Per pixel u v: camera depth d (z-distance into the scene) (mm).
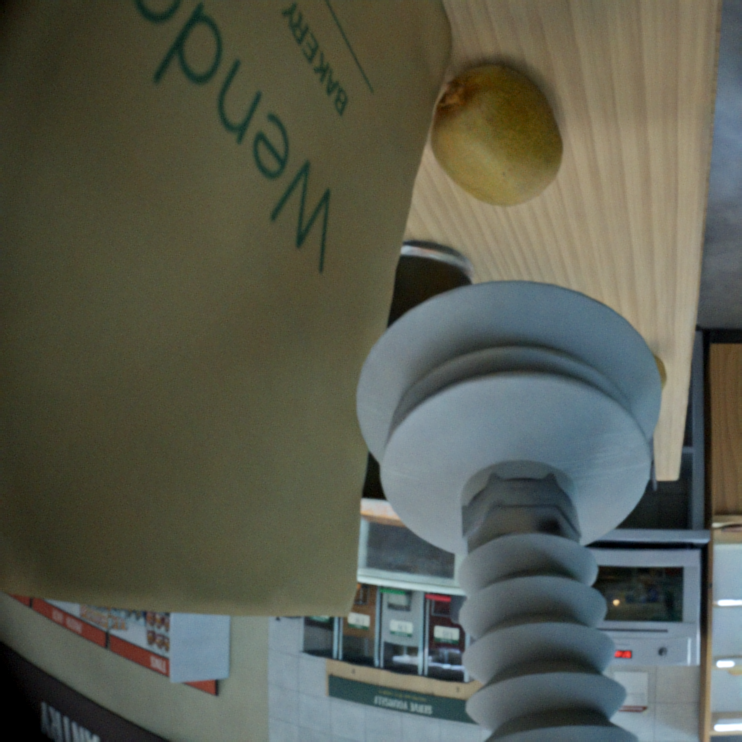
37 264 52
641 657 2105
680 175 287
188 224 84
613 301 414
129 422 70
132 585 66
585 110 247
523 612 59
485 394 71
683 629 2132
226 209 95
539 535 65
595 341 85
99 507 62
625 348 87
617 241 344
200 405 88
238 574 93
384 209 164
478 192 221
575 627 56
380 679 2560
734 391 2434
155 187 75
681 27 205
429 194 303
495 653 55
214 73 86
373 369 82
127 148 68
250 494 101
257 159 103
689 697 2511
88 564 57
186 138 81
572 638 56
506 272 380
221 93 89
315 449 127
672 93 237
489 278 387
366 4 140
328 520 130
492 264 371
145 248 74
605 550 2266
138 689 2472
